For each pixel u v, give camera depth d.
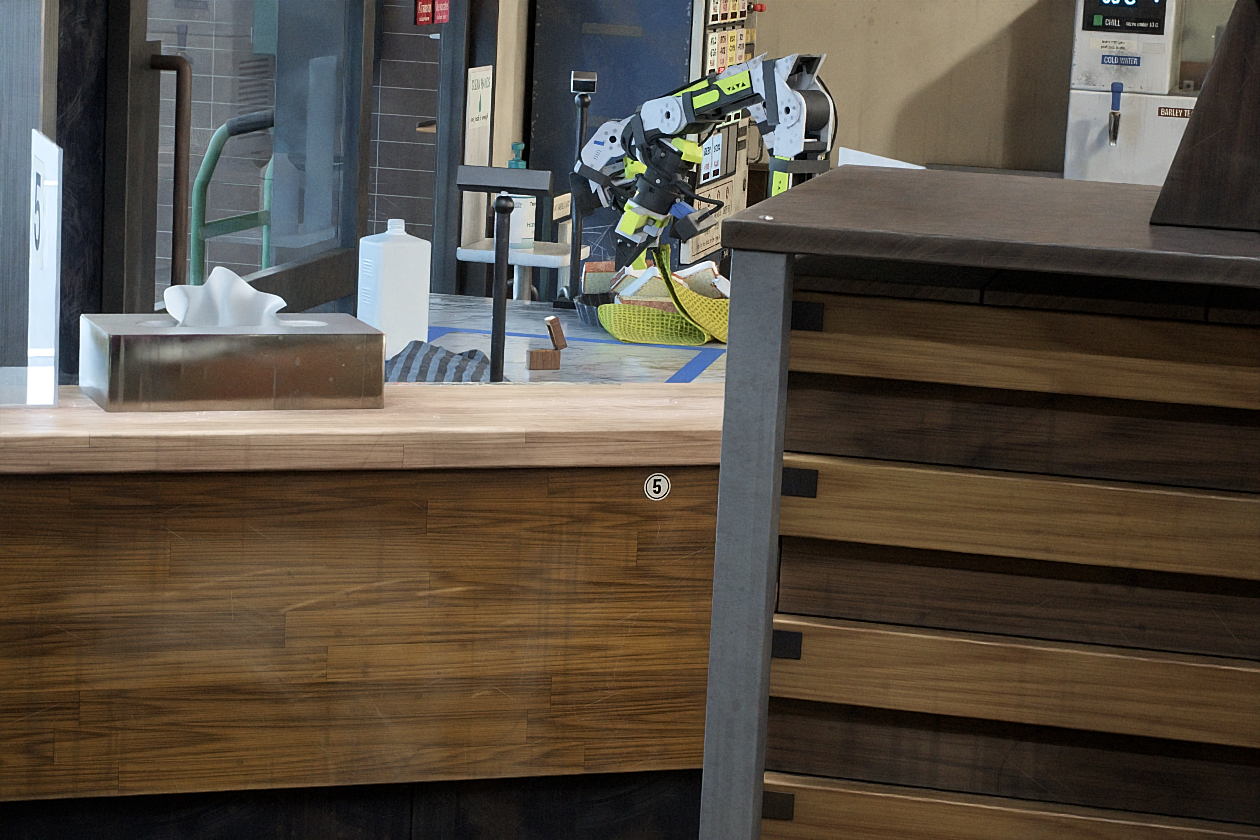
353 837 2.721
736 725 1.686
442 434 2.638
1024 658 1.717
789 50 7.658
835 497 1.728
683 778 2.816
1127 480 1.707
